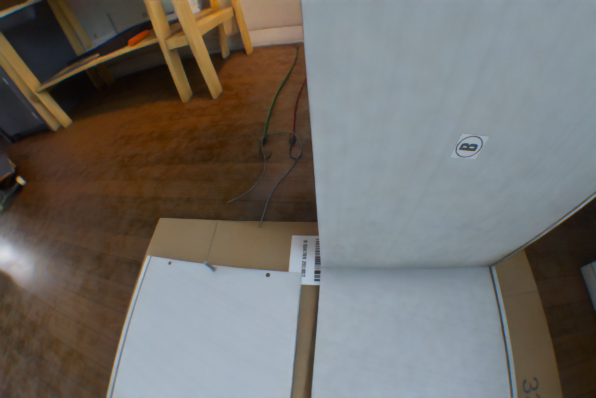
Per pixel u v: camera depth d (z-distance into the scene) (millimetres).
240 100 737
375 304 317
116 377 255
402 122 126
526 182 150
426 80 102
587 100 82
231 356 283
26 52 660
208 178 526
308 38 92
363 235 252
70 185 578
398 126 129
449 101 109
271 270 378
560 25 59
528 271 322
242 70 907
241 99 741
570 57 68
